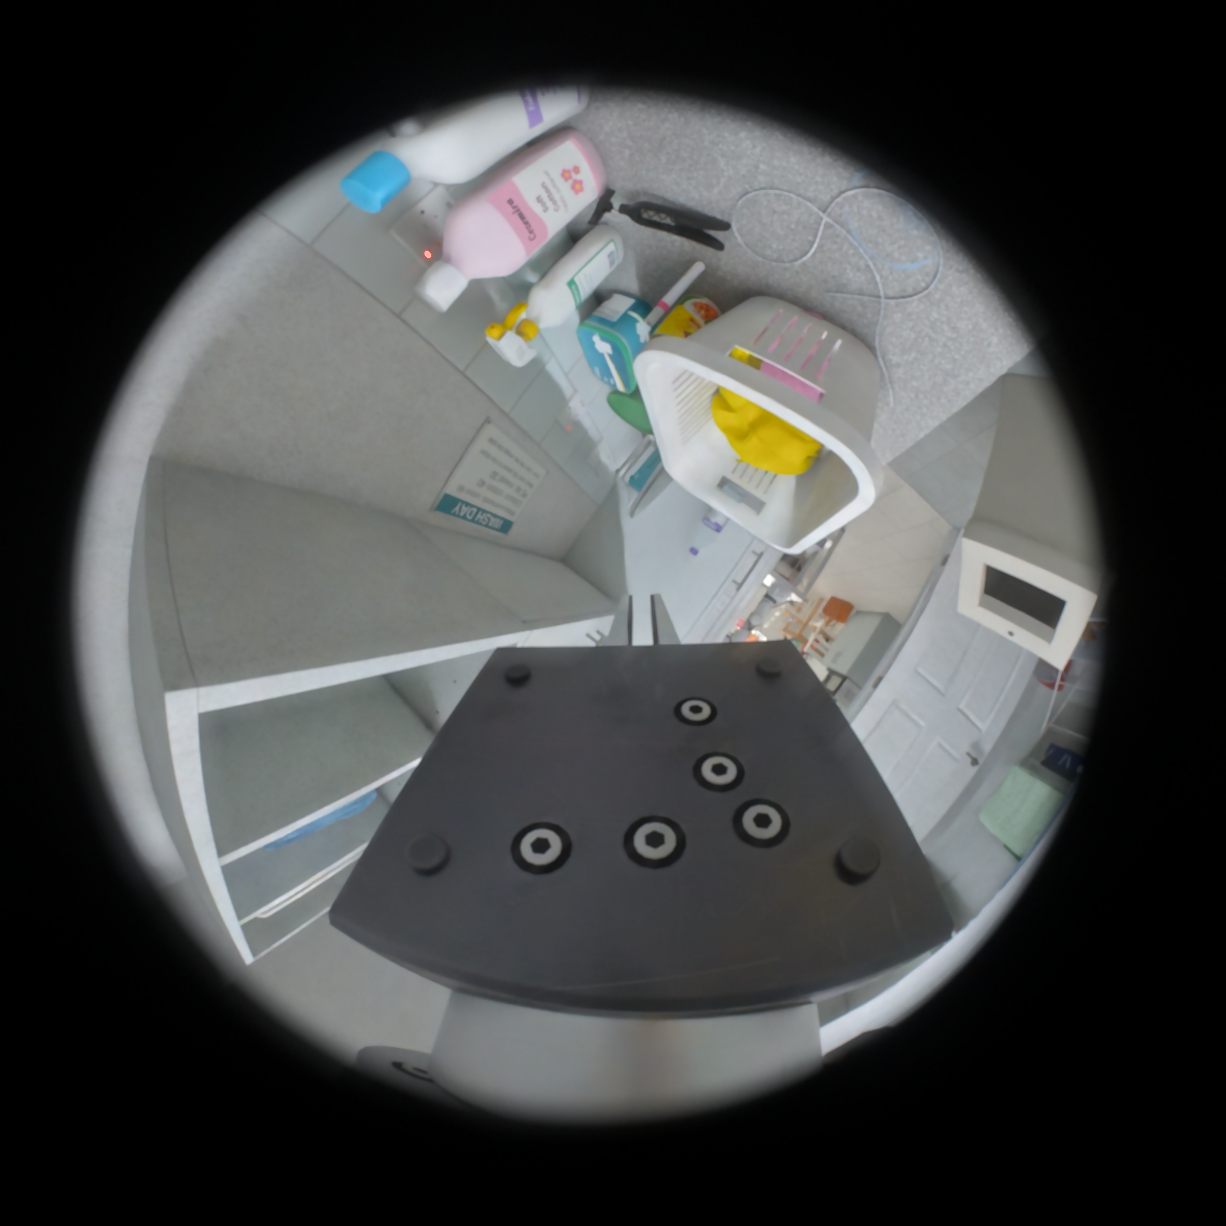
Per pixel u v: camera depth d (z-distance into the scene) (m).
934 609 1.254
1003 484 0.464
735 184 0.169
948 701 1.150
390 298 0.270
